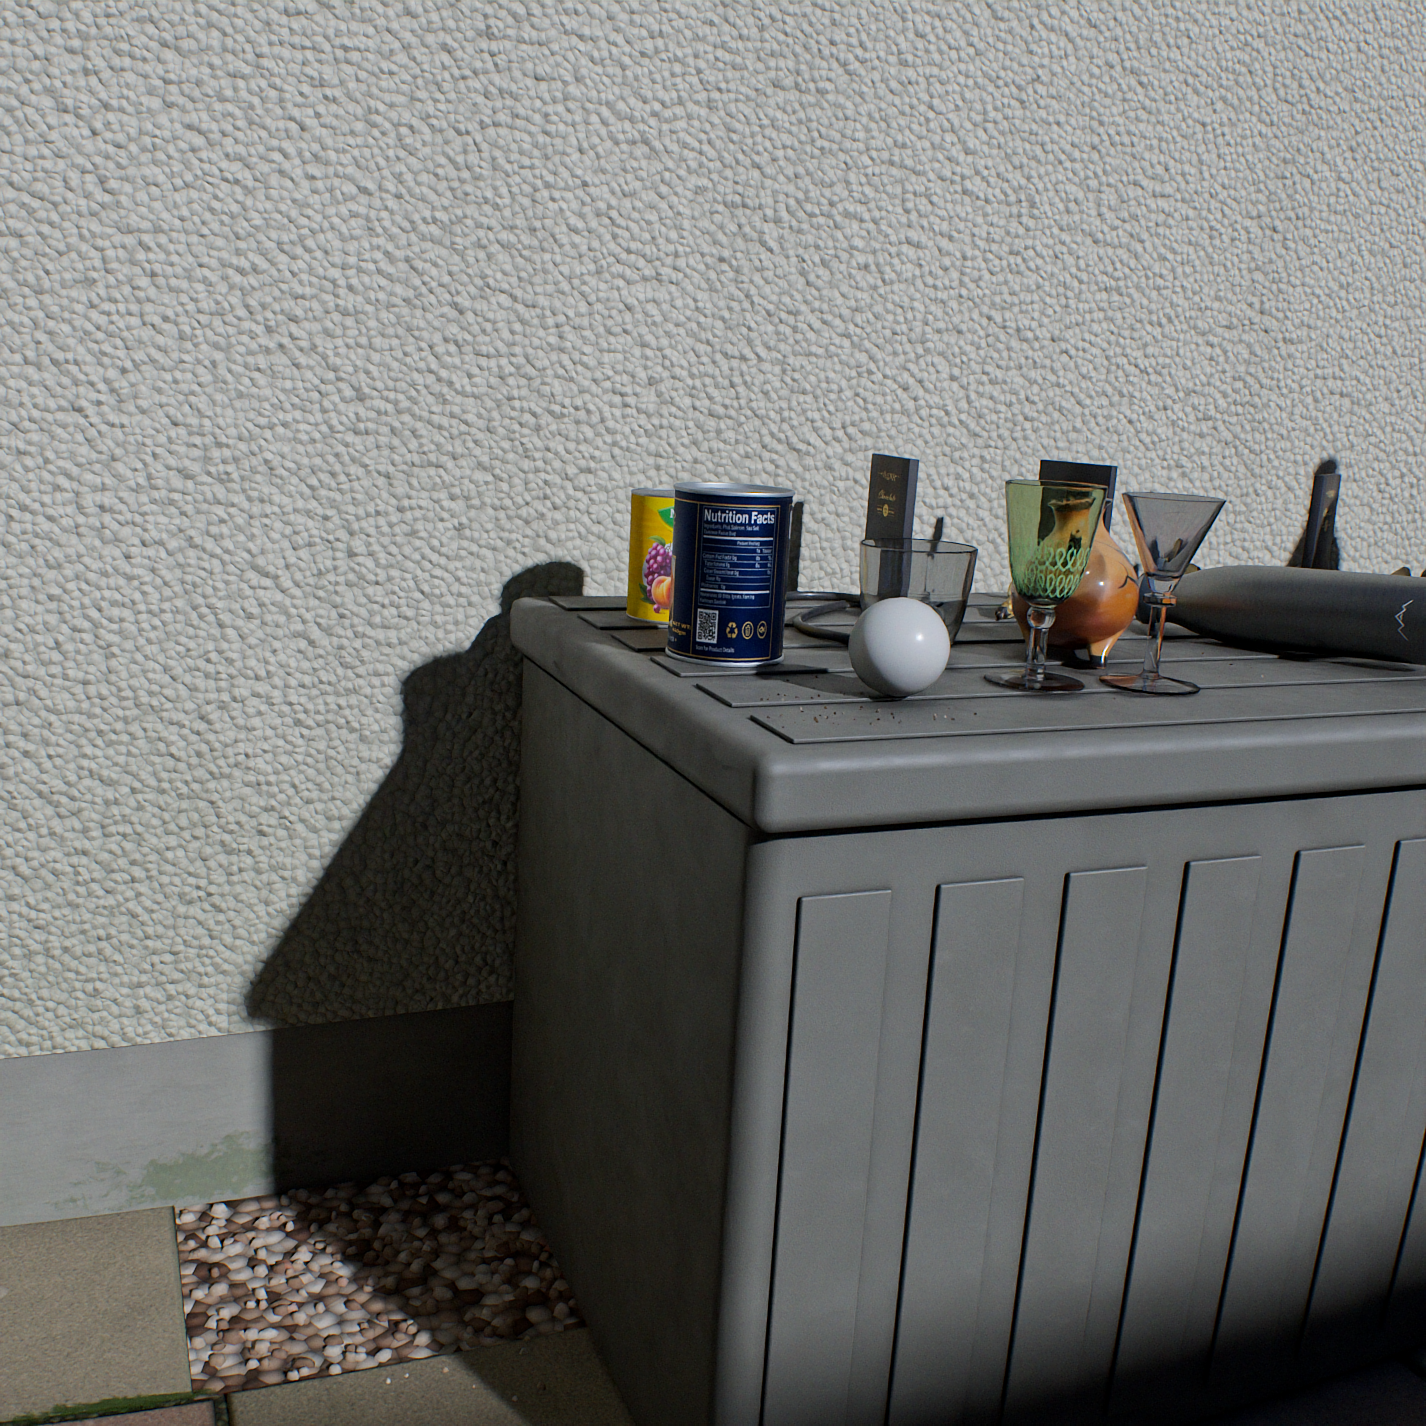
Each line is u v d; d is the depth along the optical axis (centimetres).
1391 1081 102.8
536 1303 118.6
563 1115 116.9
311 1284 119.3
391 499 121.3
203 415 114.3
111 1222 125.0
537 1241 126.4
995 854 85.1
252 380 115.1
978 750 80.6
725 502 94.3
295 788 124.0
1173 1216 97.4
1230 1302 101.9
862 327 133.8
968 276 136.7
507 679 128.8
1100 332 143.6
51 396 109.9
